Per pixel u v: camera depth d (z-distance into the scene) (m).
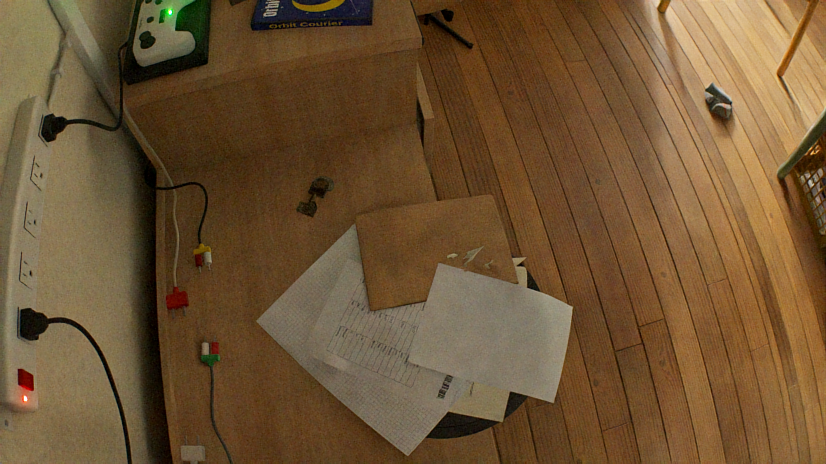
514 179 1.462
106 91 0.760
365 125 0.890
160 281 0.787
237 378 0.737
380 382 0.730
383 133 0.905
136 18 0.746
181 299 0.776
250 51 0.732
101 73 0.729
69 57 0.651
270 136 0.864
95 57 0.707
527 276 0.792
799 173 1.450
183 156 0.857
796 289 1.290
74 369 0.555
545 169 1.474
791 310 1.263
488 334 0.754
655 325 1.275
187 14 0.759
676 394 1.194
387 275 0.792
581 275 1.341
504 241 0.812
